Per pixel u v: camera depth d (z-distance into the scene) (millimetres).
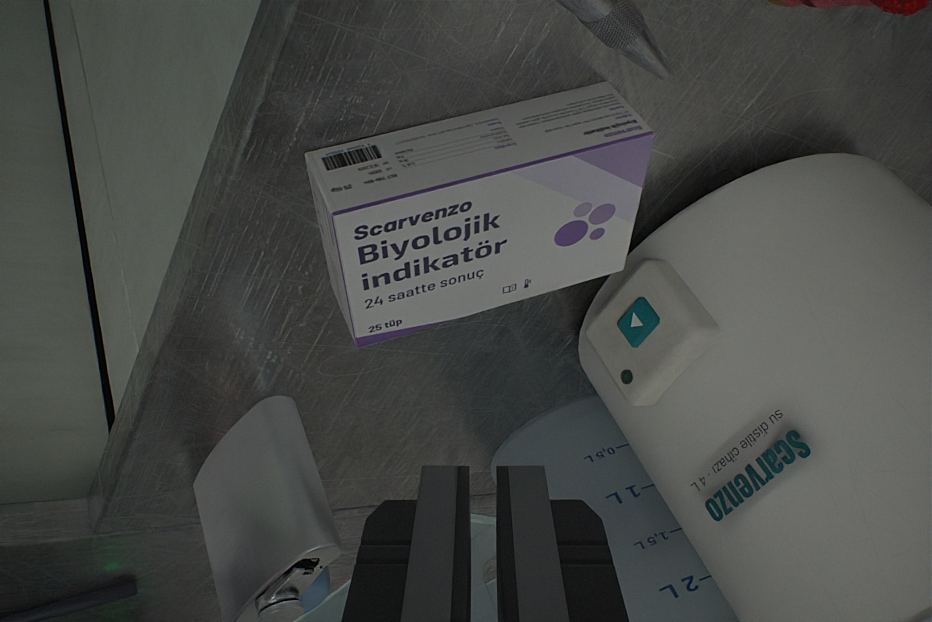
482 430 548
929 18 389
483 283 356
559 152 315
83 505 488
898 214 389
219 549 430
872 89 416
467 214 319
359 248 312
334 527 392
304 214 343
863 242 373
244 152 308
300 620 691
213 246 338
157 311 385
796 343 357
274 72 287
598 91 340
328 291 385
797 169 406
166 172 495
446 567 93
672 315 382
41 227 678
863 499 322
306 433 473
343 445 498
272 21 283
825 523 330
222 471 438
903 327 344
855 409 334
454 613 85
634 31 308
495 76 323
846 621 320
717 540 381
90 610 545
